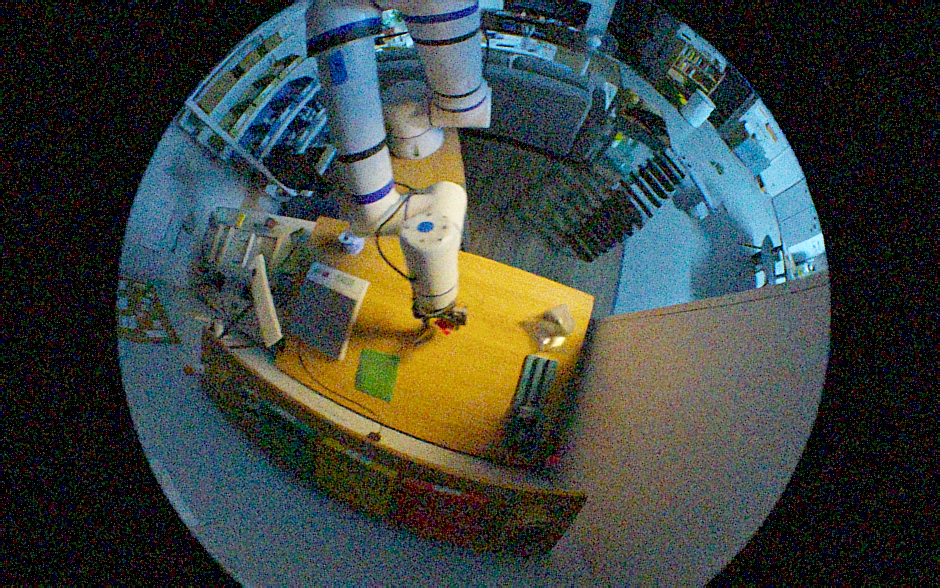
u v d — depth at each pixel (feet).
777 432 0.268
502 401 2.651
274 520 0.674
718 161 5.923
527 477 2.424
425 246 1.430
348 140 1.153
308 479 1.170
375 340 2.706
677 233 5.629
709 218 5.679
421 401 2.657
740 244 5.419
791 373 0.294
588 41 3.431
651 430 1.266
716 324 0.964
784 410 0.274
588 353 2.777
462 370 2.678
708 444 0.725
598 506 1.362
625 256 5.581
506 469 2.533
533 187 5.715
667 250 5.591
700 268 5.552
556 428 2.861
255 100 2.055
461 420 2.639
